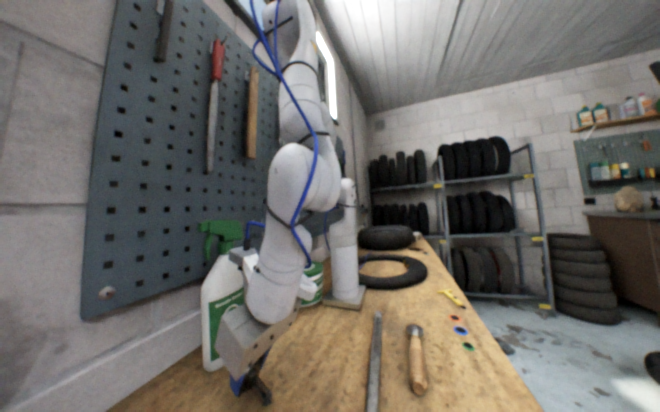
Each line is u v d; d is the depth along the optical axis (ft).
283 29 0.976
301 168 0.590
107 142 0.764
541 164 6.199
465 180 6.266
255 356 0.670
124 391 0.769
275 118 2.110
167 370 0.922
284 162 0.595
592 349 3.560
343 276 1.652
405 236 3.509
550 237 5.195
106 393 0.714
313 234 2.809
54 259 0.628
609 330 3.966
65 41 0.681
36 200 0.598
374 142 9.200
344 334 1.226
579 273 4.505
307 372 0.925
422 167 6.700
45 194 0.619
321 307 1.616
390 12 4.104
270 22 0.952
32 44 0.609
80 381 0.651
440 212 7.673
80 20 0.723
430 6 3.952
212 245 1.253
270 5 0.956
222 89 1.421
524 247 6.258
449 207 6.303
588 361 3.317
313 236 2.803
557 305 4.928
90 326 0.698
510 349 3.939
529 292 5.690
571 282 4.615
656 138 4.889
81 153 0.718
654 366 2.714
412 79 6.634
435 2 3.859
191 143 1.161
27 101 0.589
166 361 0.947
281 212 0.619
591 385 2.880
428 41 4.937
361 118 8.313
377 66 5.934
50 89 0.641
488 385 0.746
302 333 1.259
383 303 1.600
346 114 5.673
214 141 1.257
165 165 1.001
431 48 5.186
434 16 4.193
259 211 1.756
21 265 0.557
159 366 0.913
